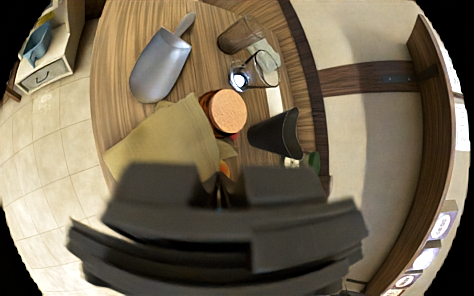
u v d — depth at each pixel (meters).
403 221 0.235
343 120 0.397
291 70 0.482
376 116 0.302
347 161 0.418
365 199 0.377
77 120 0.542
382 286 0.152
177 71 0.216
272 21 0.445
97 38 0.120
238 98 0.216
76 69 0.462
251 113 0.364
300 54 0.426
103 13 0.104
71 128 0.515
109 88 0.160
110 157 0.148
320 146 0.483
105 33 0.127
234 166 0.332
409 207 0.220
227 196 0.070
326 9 0.270
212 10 0.266
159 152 0.208
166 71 0.215
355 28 0.236
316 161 0.390
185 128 0.199
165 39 0.197
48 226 0.303
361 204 0.391
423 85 0.107
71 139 0.521
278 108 0.443
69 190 0.501
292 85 0.502
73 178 0.531
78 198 0.545
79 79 0.500
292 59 0.461
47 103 0.337
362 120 0.344
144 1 0.153
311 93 0.452
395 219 0.268
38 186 0.296
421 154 0.180
